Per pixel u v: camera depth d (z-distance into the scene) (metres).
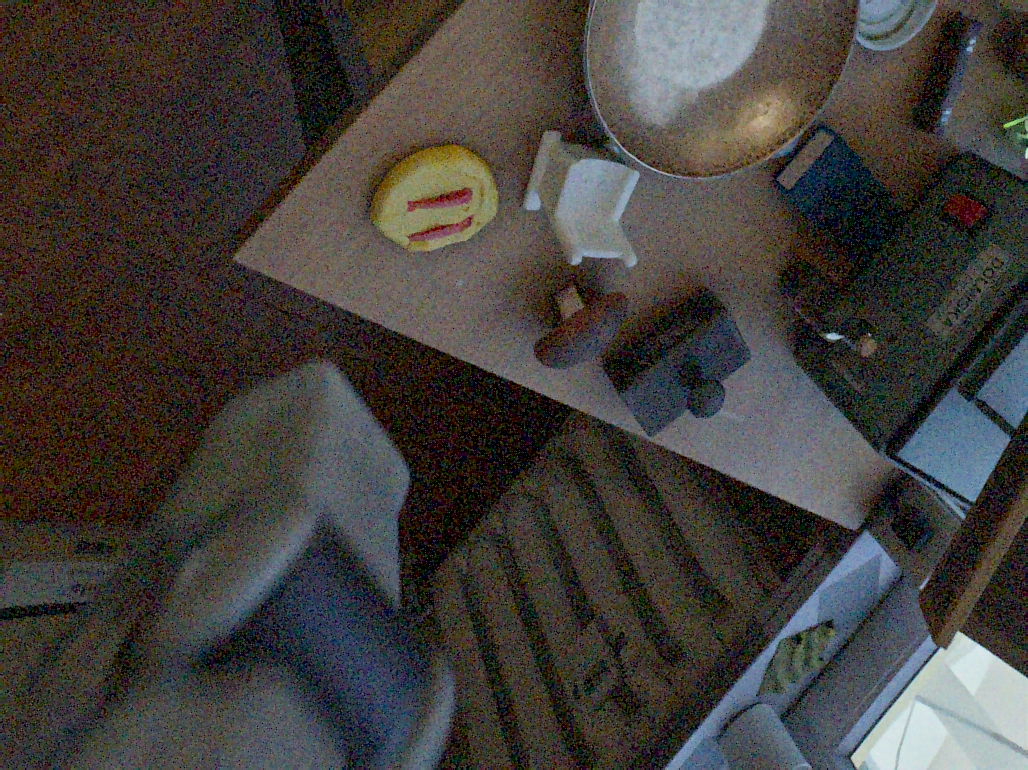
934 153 0.719
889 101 0.659
